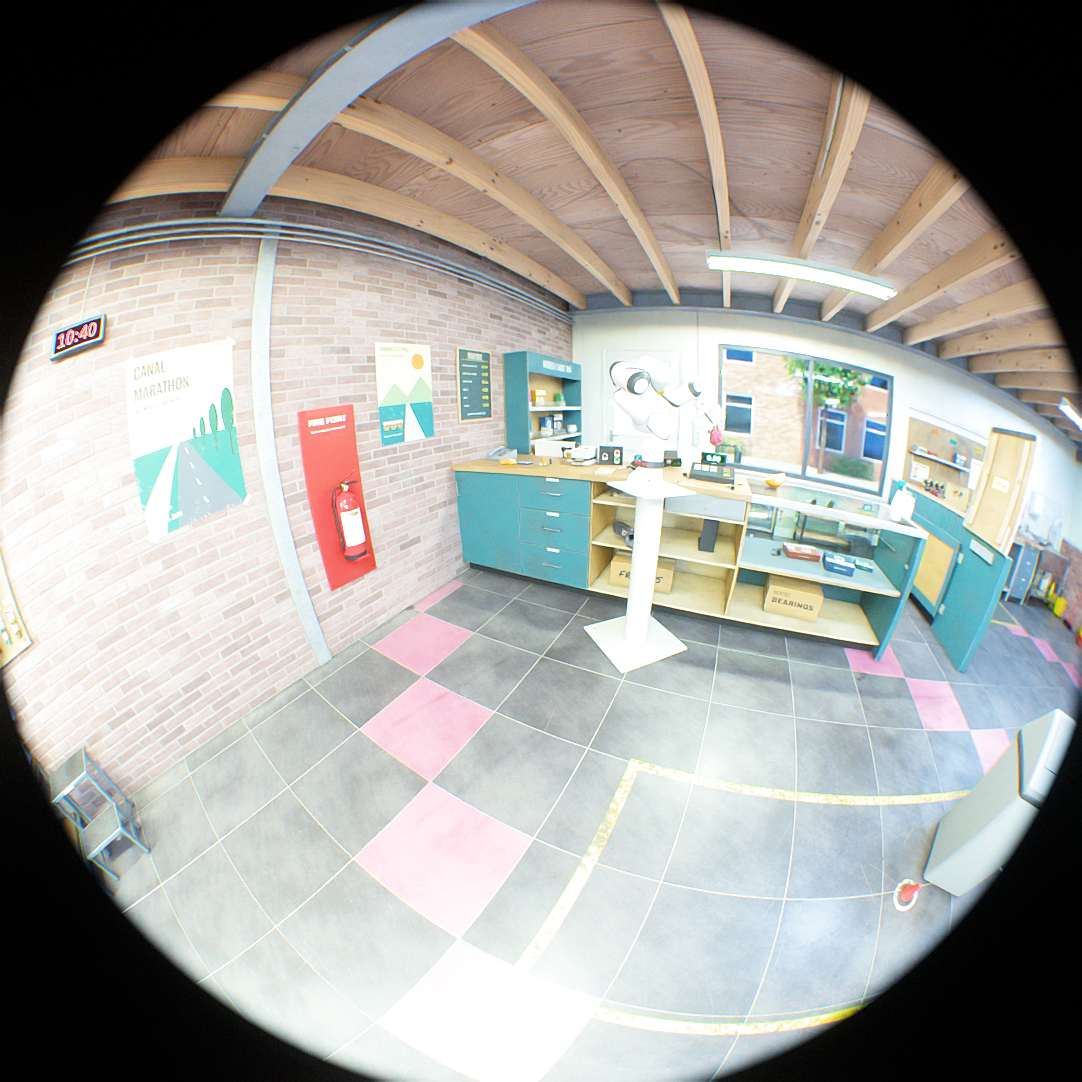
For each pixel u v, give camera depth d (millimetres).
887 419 2576
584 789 1183
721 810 994
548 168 1139
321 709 1489
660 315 3508
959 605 1296
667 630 2172
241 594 1327
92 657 486
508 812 1085
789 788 994
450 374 2445
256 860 611
